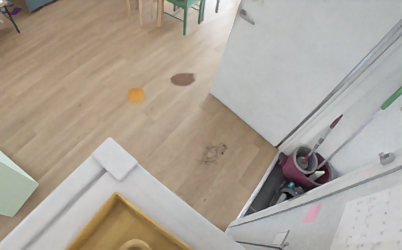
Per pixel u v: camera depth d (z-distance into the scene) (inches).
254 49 66.09
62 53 96.90
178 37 111.87
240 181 79.30
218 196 75.57
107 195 17.54
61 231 15.53
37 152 72.98
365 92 49.73
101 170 18.77
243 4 58.47
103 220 16.24
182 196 73.92
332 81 53.85
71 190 17.28
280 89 68.53
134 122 84.77
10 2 109.23
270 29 57.81
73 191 17.28
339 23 43.97
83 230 14.22
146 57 101.94
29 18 106.62
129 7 108.06
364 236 16.82
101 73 93.99
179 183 75.97
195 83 98.15
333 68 51.54
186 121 88.20
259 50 65.01
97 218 15.08
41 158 72.22
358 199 21.07
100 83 91.37
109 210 16.37
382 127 53.91
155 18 117.65
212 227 17.51
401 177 17.18
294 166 74.80
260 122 85.04
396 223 14.52
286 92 67.51
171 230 16.97
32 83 86.62
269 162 84.58
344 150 68.17
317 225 25.50
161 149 81.09
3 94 81.92
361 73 47.53
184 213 17.78
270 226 39.84
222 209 73.51
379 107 51.20
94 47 101.16
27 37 99.42
